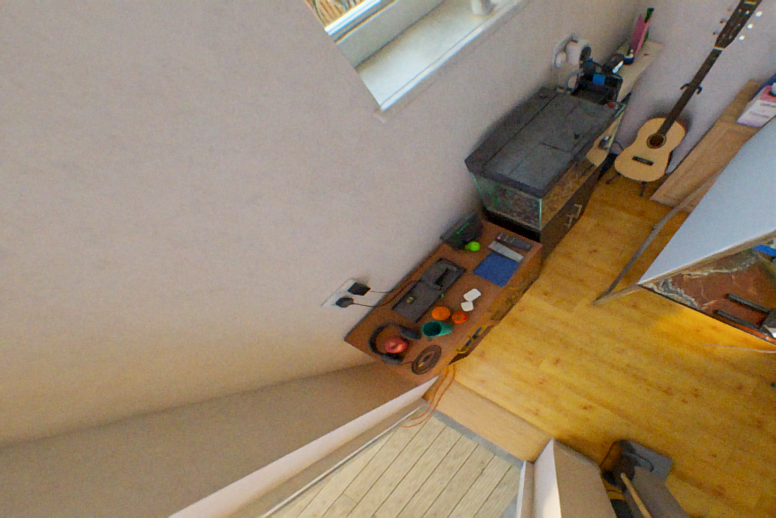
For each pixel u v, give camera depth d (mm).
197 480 508
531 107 863
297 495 818
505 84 817
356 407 953
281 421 736
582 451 1477
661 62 1341
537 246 1067
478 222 1020
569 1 805
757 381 1537
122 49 291
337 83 469
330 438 812
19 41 248
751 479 1395
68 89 281
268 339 722
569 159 790
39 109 276
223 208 455
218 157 408
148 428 557
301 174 519
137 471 478
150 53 306
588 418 1526
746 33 1101
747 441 1448
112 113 311
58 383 430
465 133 817
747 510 1356
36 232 323
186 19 310
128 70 302
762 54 1139
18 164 286
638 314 1694
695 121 1546
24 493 390
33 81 265
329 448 866
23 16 243
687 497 1386
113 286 408
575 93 913
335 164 559
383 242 840
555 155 797
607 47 1196
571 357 1635
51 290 361
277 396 822
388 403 1093
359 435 1056
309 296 740
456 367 1655
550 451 1388
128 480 460
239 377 727
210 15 321
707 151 1338
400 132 633
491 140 829
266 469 607
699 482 1403
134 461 490
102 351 449
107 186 343
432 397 1603
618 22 1129
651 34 1251
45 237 330
